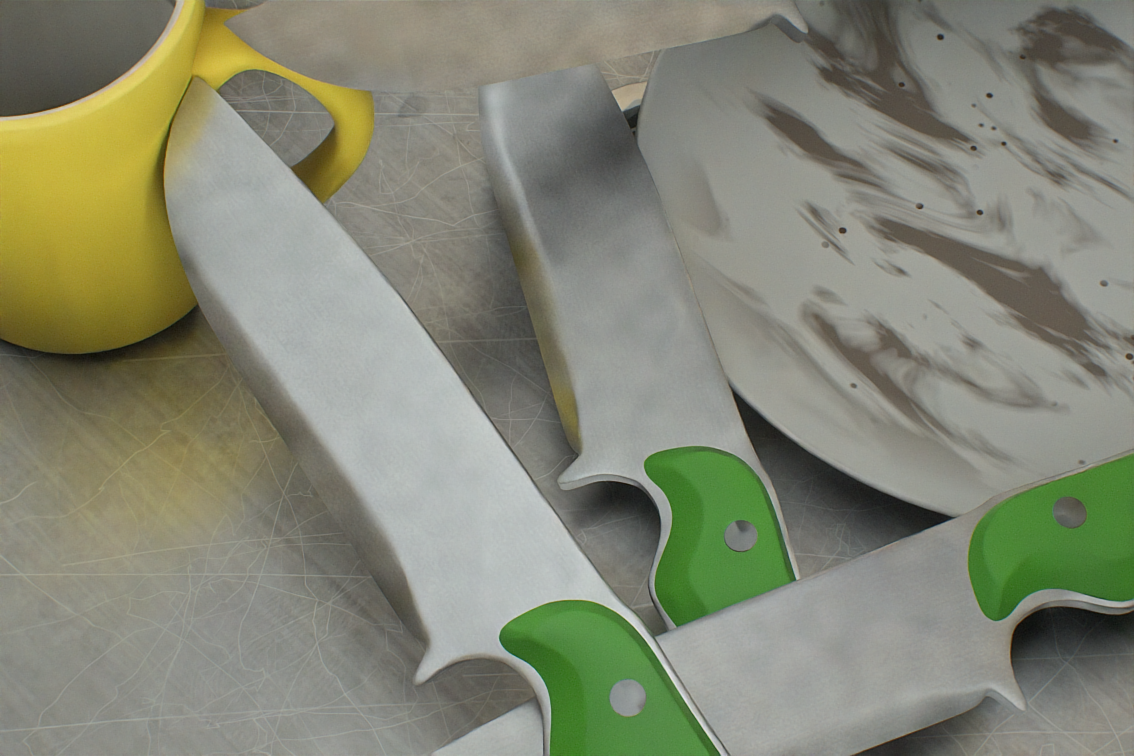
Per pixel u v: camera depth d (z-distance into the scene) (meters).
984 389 0.508
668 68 0.541
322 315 0.447
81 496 0.498
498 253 0.534
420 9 0.470
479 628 0.435
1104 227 0.534
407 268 0.531
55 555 0.490
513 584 0.435
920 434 0.497
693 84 0.542
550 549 0.435
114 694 0.473
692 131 0.537
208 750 0.466
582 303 0.500
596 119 0.519
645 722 0.424
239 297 0.450
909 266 0.527
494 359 0.518
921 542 0.462
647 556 0.492
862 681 0.448
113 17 0.514
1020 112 0.552
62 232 0.467
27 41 0.520
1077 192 0.539
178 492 0.499
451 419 0.441
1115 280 0.526
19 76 0.529
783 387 0.497
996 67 0.559
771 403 0.491
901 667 0.450
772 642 0.451
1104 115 0.551
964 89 0.555
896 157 0.544
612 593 0.432
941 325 0.518
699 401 0.486
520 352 0.519
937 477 0.486
